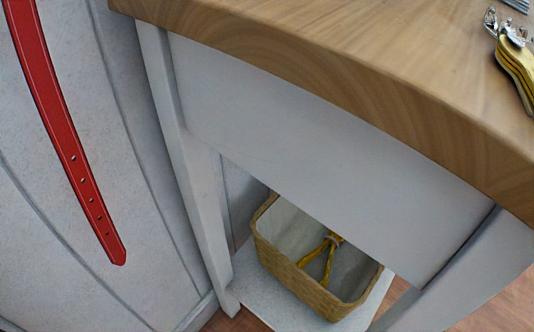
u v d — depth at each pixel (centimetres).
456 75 10.7
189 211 45.1
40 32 15.4
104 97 28.7
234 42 15.3
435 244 17.4
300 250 68.3
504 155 8.7
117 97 30.5
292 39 12.8
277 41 13.4
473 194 13.6
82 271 35.5
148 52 26.3
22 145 22.4
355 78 11.8
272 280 64.9
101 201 27.0
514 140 8.3
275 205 62.4
